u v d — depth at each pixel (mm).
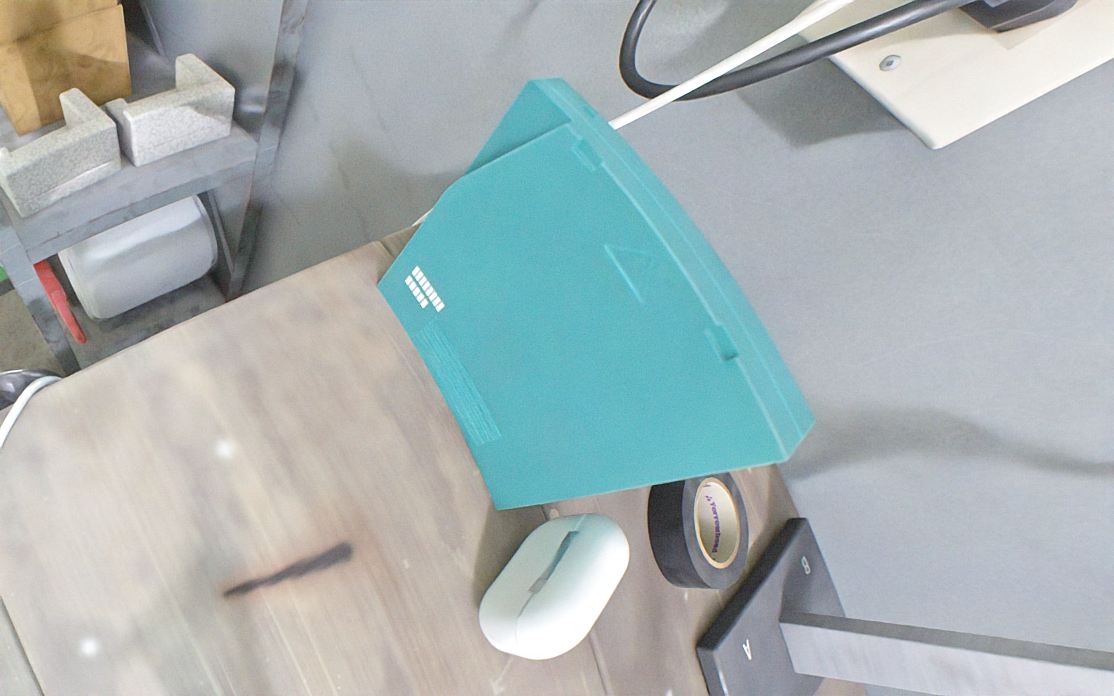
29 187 464
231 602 140
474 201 92
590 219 61
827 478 80
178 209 733
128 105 469
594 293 67
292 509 144
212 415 156
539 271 81
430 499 137
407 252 130
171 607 143
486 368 116
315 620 135
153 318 910
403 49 238
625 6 91
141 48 577
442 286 121
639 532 116
